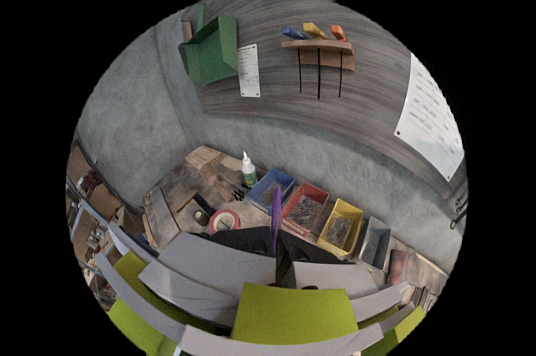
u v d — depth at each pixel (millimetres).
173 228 422
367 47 63
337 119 228
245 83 290
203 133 755
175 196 565
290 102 269
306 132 337
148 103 565
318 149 352
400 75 60
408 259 226
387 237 278
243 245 57
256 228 95
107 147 426
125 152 613
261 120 407
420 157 123
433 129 64
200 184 596
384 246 270
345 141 276
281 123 368
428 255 174
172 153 1011
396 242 297
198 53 231
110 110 290
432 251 153
